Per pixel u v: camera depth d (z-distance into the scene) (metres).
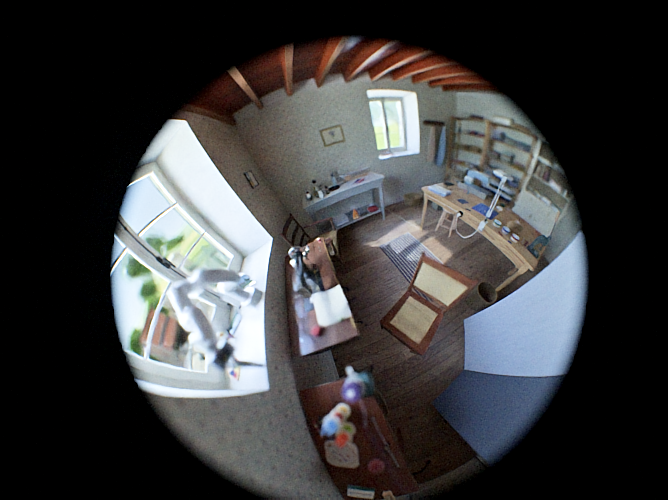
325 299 0.823
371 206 2.137
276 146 1.171
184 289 0.275
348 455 0.294
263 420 0.281
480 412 0.285
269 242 1.148
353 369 1.146
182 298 0.256
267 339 0.599
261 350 0.536
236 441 0.131
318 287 0.895
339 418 0.368
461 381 0.683
